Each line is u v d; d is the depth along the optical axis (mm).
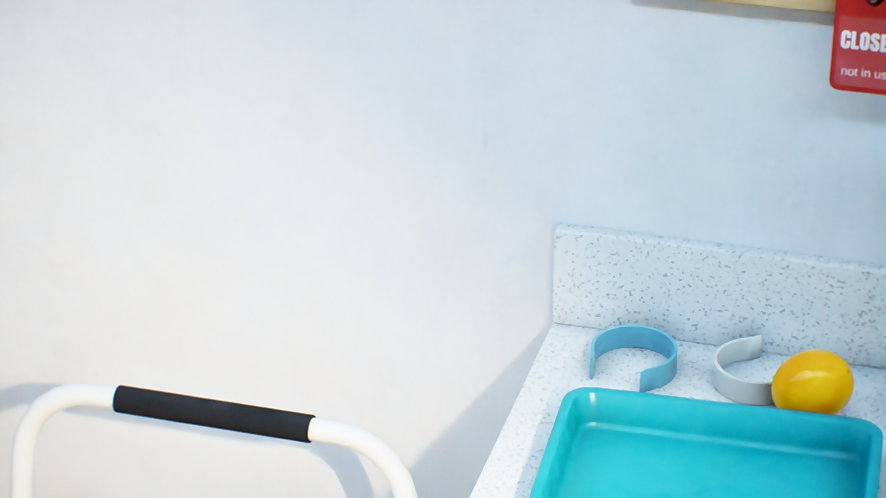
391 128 1987
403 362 2108
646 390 1911
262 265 2101
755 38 1844
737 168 1906
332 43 1963
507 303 2041
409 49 1943
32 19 2043
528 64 1917
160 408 2025
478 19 1910
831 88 1845
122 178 2100
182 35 2004
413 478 2172
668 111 1899
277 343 2140
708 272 1944
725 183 1917
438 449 2146
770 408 1824
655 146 1919
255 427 2002
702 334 1977
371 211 2036
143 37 2017
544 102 1930
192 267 2126
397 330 2092
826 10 1796
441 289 2055
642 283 1969
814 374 1819
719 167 1911
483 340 2069
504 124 1952
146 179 2092
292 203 2057
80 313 2193
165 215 2106
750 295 1943
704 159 1911
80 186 2118
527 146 1956
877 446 1772
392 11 1930
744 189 1914
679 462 1811
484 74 1934
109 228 2133
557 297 2002
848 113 1852
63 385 2062
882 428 1858
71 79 2062
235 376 2175
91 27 2028
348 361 2126
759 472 1797
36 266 2181
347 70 1972
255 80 2005
